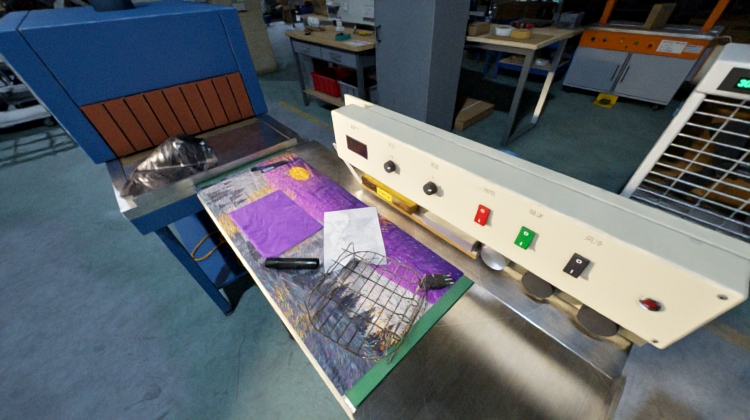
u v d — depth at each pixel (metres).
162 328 1.364
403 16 2.092
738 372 1.143
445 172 0.518
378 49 2.432
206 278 1.213
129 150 1.043
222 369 1.213
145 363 1.242
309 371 1.196
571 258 0.406
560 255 0.423
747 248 0.335
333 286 0.589
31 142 3.014
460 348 0.487
